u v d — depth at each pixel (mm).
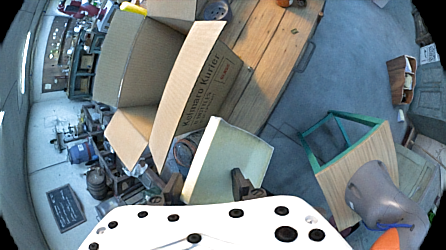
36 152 1040
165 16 222
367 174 303
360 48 732
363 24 616
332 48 885
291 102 1170
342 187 396
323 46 922
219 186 123
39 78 1423
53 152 1386
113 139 322
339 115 772
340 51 854
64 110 2263
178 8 195
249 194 87
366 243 380
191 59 186
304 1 298
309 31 347
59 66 1770
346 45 804
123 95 342
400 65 383
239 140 134
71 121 2216
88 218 1141
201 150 109
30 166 785
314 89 1055
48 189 908
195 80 174
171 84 224
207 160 109
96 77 281
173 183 104
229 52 347
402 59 327
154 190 1483
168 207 55
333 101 992
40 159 1056
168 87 232
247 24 433
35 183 735
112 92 317
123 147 309
